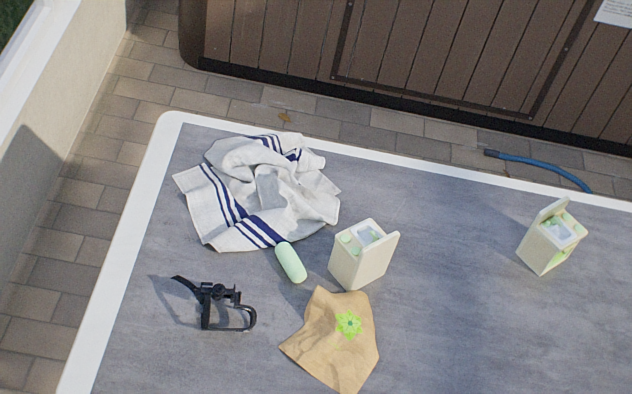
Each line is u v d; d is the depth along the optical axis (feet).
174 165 4.910
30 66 6.615
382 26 8.335
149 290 4.288
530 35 8.195
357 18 8.296
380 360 4.239
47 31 6.938
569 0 7.825
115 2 8.663
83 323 4.096
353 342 4.165
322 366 4.128
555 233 4.684
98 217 7.527
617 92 8.622
